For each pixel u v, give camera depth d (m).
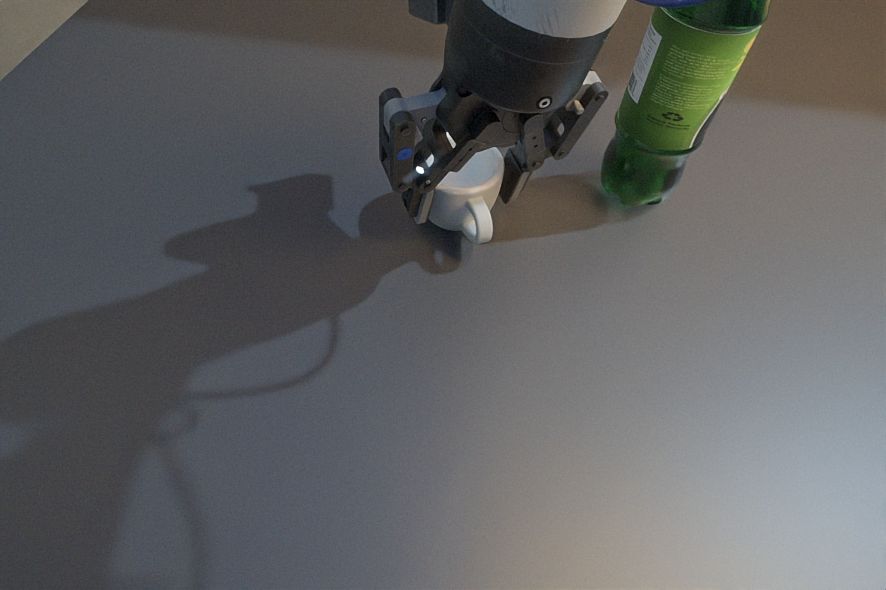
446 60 0.270
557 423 0.317
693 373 0.342
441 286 0.373
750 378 0.342
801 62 0.575
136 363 0.326
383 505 0.285
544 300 0.370
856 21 0.637
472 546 0.275
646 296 0.377
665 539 0.282
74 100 0.474
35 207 0.397
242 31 0.555
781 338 0.361
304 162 0.441
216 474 0.290
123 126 0.457
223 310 0.352
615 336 0.356
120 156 0.434
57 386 0.315
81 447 0.295
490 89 0.256
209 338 0.339
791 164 0.471
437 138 0.319
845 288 0.390
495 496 0.291
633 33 0.593
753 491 0.299
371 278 0.374
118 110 0.469
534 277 0.382
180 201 0.408
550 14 0.218
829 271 0.399
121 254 0.375
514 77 0.246
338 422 0.311
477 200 0.359
